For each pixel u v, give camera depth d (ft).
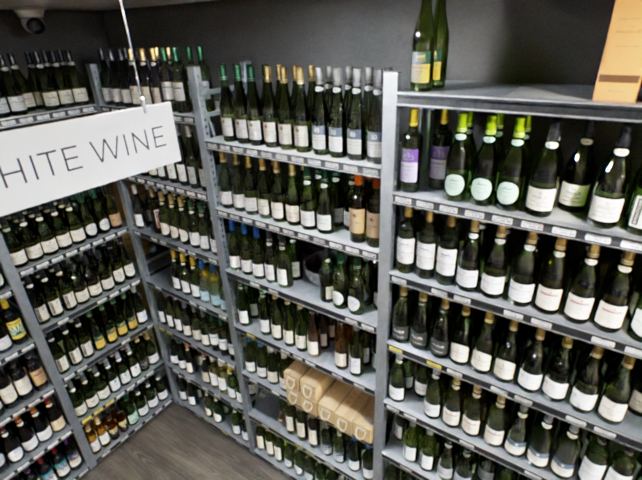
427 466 6.840
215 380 9.897
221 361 9.217
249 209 6.832
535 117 5.178
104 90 7.831
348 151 5.379
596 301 4.936
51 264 8.067
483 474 6.614
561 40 4.736
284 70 5.537
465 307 5.374
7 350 7.846
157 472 9.774
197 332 9.501
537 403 5.146
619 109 3.599
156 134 4.087
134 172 3.982
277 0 6.545
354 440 7.834
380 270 5.744
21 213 7.593
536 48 4.897
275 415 9.371
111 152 3.753
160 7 7.997
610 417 4.756
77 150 3.507
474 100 4.205
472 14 5.129
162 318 10.155
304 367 7.999
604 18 4.457
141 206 8.901
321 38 6.376
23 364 8.440
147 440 10.552
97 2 6.783
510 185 4.396
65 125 3.387
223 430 10.498
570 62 4.768
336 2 6.028
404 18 5.591
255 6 6.810
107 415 10.049
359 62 6.184
